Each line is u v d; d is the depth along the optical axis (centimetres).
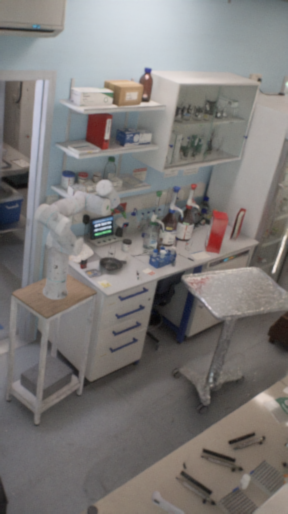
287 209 497.3
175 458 233.5
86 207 302.0
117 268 365.6
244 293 364.0
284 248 509.3
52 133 343.4
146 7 346.3
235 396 407.1
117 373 408.4
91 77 343.3
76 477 320.0
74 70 331.9
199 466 231.7
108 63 347.2
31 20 273.3
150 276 368.8
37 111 335.9
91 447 341.9
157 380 408.8
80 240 306.0
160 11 355.8
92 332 363.1
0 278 496.7
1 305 460.1
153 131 379.7
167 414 378.9
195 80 370.5
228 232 455.4
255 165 437.5
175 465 230.1
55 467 323.8
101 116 341.7
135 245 405.9
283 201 498.6
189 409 386.8
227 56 423.6
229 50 421.8
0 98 446.0
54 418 358.3
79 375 370.8
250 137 435.1
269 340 476.5
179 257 400.6
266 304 356.0
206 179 483.4
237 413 264.5
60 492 309.1
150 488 217.6
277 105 428.2
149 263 383.6
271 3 429.4
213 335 472.8
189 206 414.3
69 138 354.7
